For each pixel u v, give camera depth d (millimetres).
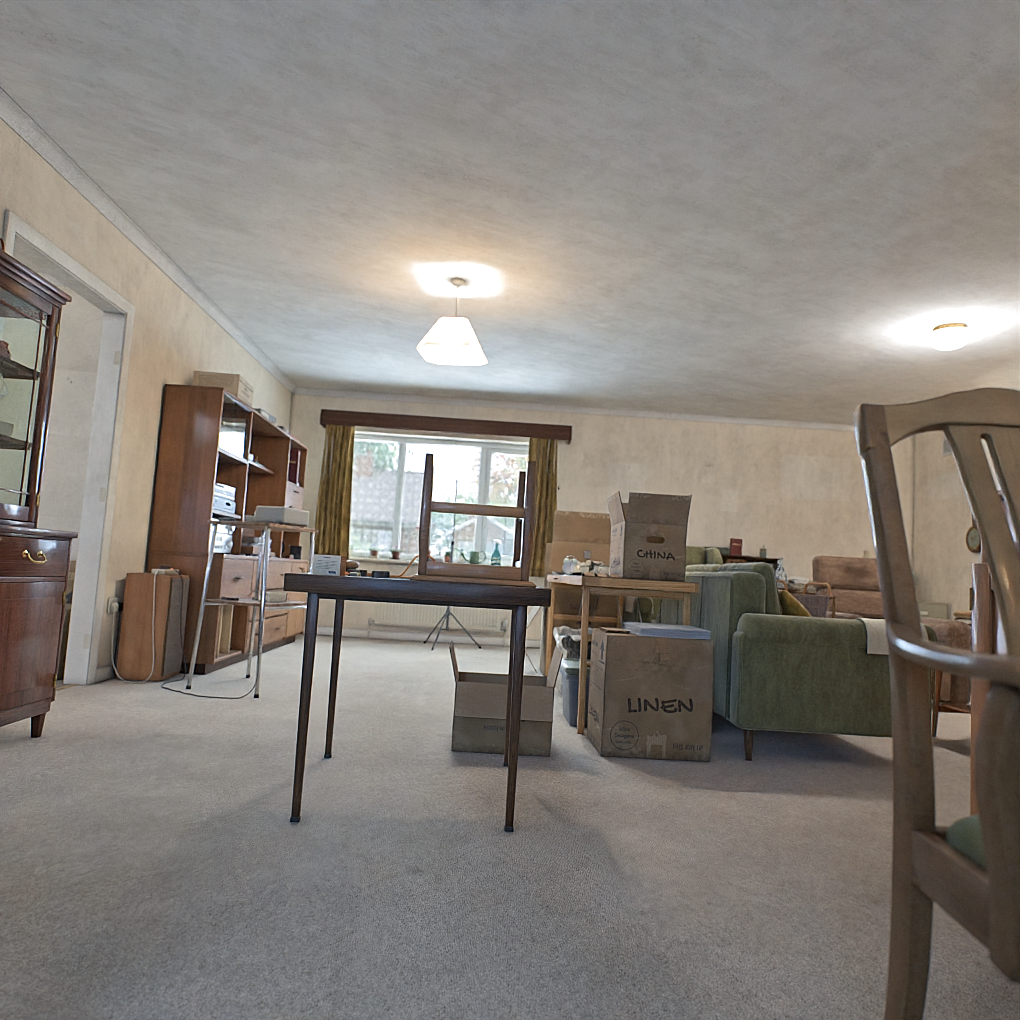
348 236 3915
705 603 3564
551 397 7153
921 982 908
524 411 7462
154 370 4373
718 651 3327
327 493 7223
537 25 2332
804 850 2030
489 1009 1200
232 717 3271
